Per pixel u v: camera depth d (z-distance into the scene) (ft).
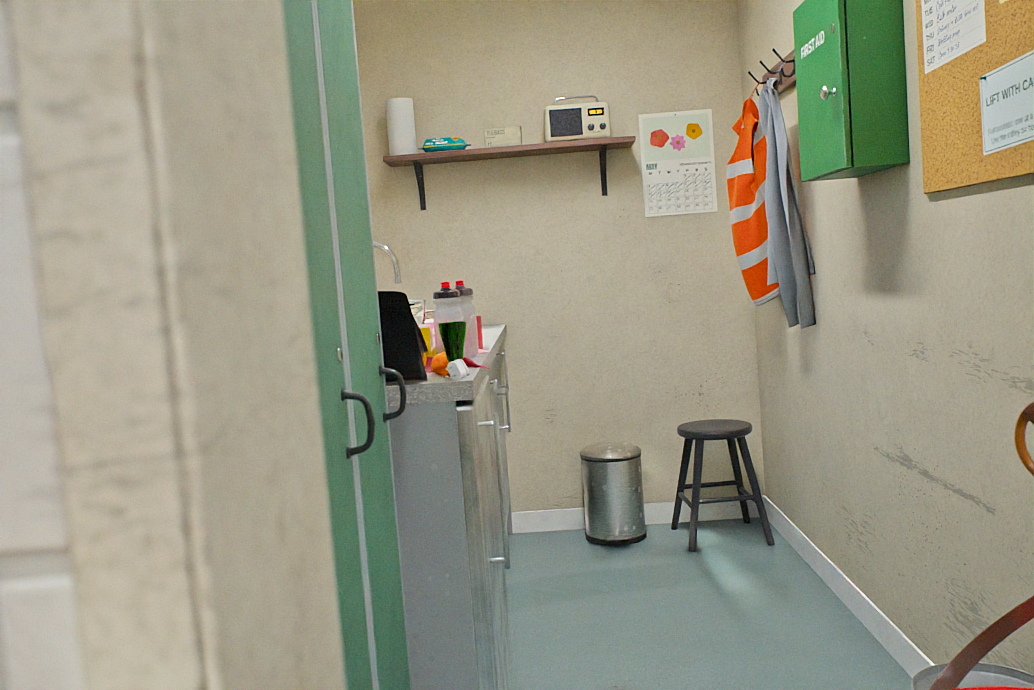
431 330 8.357
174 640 1.316
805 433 10.326
